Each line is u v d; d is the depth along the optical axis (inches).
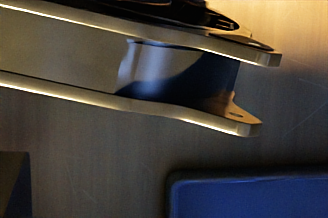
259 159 14.13
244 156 14.08
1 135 13.40
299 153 14.20
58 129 13.51
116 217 14.03
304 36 13.70
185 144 13.87
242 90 13.78
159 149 13.83
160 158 13.87
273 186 14.16
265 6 13.48
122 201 13.97
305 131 14.12
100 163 13.75
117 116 13.59
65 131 13.53
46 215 13.84
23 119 13.38
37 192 13.72
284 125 14.04
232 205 14.14
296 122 14.05
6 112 13.32
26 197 6.04
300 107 14.00
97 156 13.71
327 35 13.75
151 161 13.87
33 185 13.68
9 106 13.30
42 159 13.59
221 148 13.98
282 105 13.94
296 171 13.81
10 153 5.94
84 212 13.92
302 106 14.00
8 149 13.47
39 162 13.60
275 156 14.16
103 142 13.67
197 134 13.86
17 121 13.38
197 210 14.07
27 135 13.46
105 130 13.62
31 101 13.33
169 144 13.84
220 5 13.37
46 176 13.68
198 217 14.11
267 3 13.47
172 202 13.47
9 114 13.33
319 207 14.38
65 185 13.76
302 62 13.80
